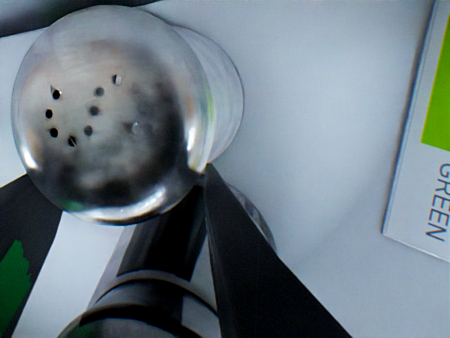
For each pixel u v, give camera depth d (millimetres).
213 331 83
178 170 78
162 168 79
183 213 132
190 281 97
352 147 159
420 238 145
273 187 167
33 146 90
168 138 79
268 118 172
